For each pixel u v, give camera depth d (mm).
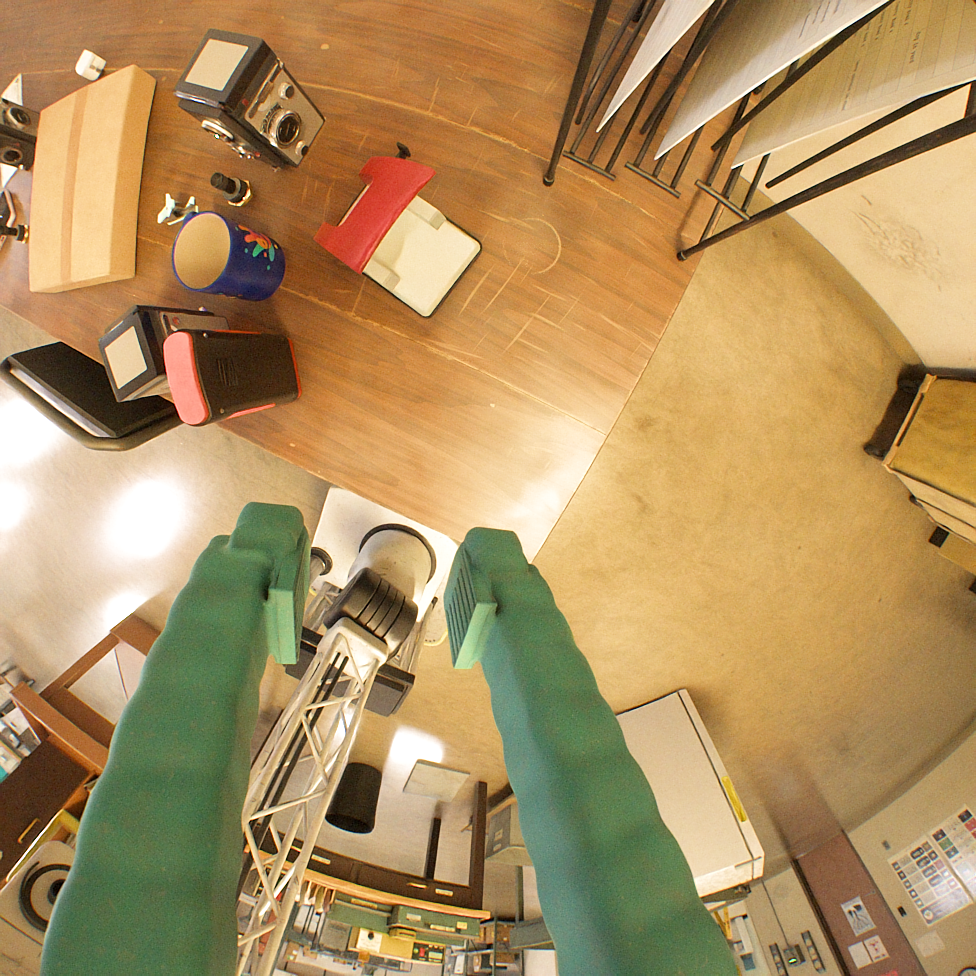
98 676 2065
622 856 52
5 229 287
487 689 1604
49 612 1878
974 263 416
